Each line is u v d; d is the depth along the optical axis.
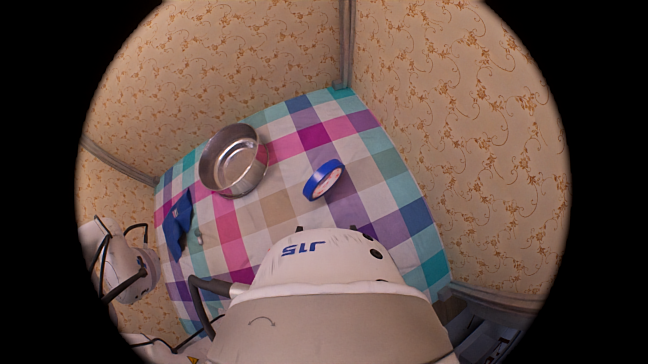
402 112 0.285
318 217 0.335
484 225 0.159
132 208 0.253
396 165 0.357
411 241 0.305
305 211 0.341
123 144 0.171
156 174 0.389
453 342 0.650
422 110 0.226
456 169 0.203
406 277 0.282
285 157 0.381
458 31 0.058
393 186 0.343
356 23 0.215
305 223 0.333
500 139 0.096
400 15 0.113
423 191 0.326
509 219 0.103
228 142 0.394
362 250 0.062
